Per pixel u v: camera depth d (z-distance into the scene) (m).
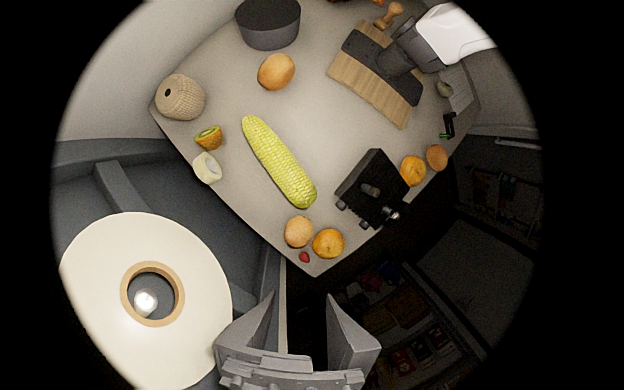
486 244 0.769
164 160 0.257
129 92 0.115
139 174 0.178
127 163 0.150
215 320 0.098
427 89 0.211
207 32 0.140
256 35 0.135
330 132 0.239
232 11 0.124
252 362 0.050
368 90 0.205
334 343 0.080
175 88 0.130
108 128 0.118
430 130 0.244
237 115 0.216
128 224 0.080
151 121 0.221
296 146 0.242
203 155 0.198
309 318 1.554
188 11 0.074
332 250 0.275
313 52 0.186
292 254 0.314
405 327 0.794
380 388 0.520
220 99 0.202
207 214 0.300
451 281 0.911
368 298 1.509
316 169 0.258
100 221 0.054
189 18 0.088
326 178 0.265
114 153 0.113
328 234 0.278
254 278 0.285
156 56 0.108
